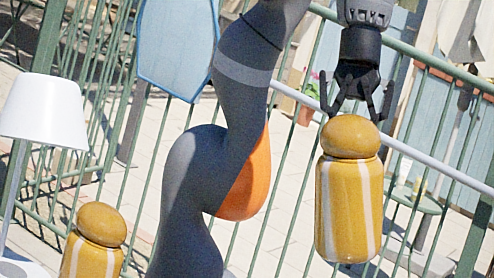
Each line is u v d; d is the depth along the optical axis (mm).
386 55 8495
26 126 1648
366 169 1480
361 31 1550
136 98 4936
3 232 1819
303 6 1960
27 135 1643
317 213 1521
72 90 1711
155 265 2074
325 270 4644
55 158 4331
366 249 1497
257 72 1957
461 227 6933
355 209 1481
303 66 8620
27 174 4218
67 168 4141
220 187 2003
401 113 7619
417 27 8342
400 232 6020
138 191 4656
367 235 1494
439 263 5360
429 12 8085
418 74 7526
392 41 2901
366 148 1478
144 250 3927
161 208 2067
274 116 8244
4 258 1826
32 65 3582
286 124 8107
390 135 8270
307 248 4881
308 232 5177
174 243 2038
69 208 4031
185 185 2017
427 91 7496
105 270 1691
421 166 7532
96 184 4490
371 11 1542
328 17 2994
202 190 2010
